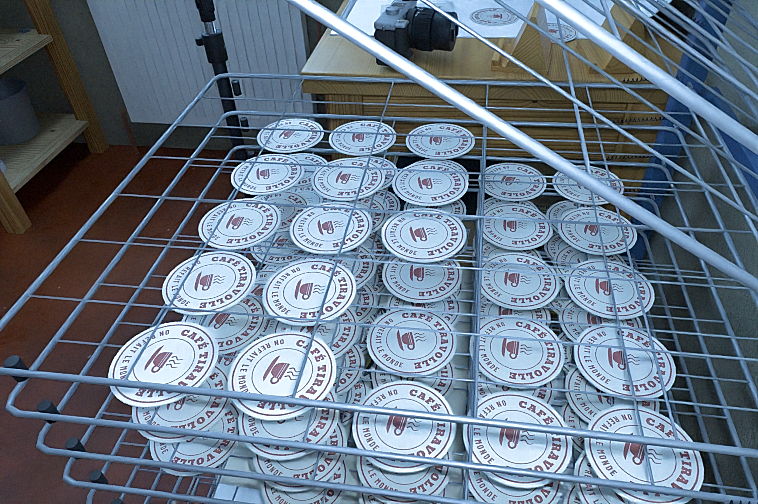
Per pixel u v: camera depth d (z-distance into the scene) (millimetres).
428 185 710
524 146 250
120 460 514
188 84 1984
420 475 552
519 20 1091
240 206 692
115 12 1850
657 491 414
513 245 710
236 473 499
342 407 406
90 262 1765
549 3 210
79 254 1796
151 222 1907
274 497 604
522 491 537
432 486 544
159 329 546
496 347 590
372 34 1068
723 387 793
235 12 1789
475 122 833
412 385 559
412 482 547
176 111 2058
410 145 784
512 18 1096
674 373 558
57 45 1983
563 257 778
